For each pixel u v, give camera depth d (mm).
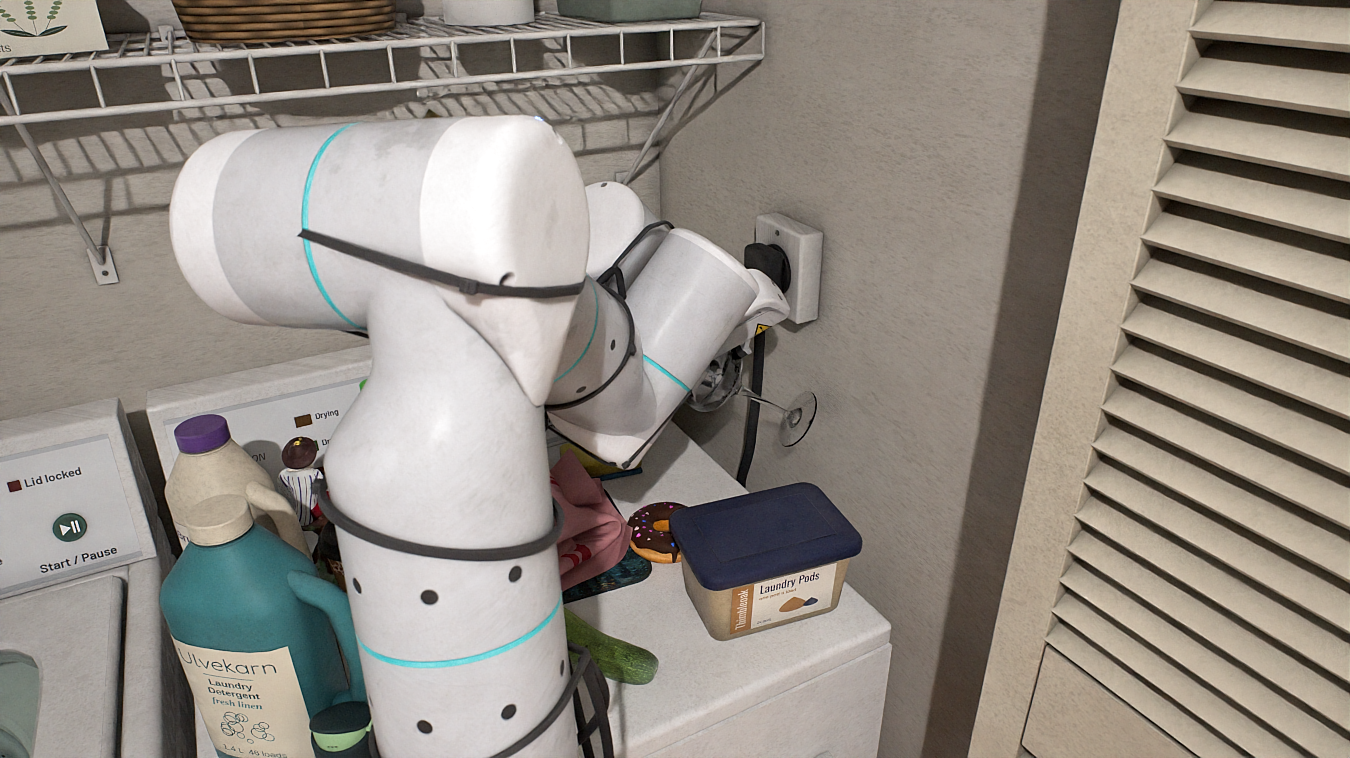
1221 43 525
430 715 399
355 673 729
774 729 907
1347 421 488
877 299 1011
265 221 372
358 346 1299
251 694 714
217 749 767
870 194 980
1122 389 604
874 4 905
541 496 409
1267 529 525
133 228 1093
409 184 349
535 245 369
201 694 729
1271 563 535
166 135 1071
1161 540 603
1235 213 497
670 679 871
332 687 757
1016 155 789
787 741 928
